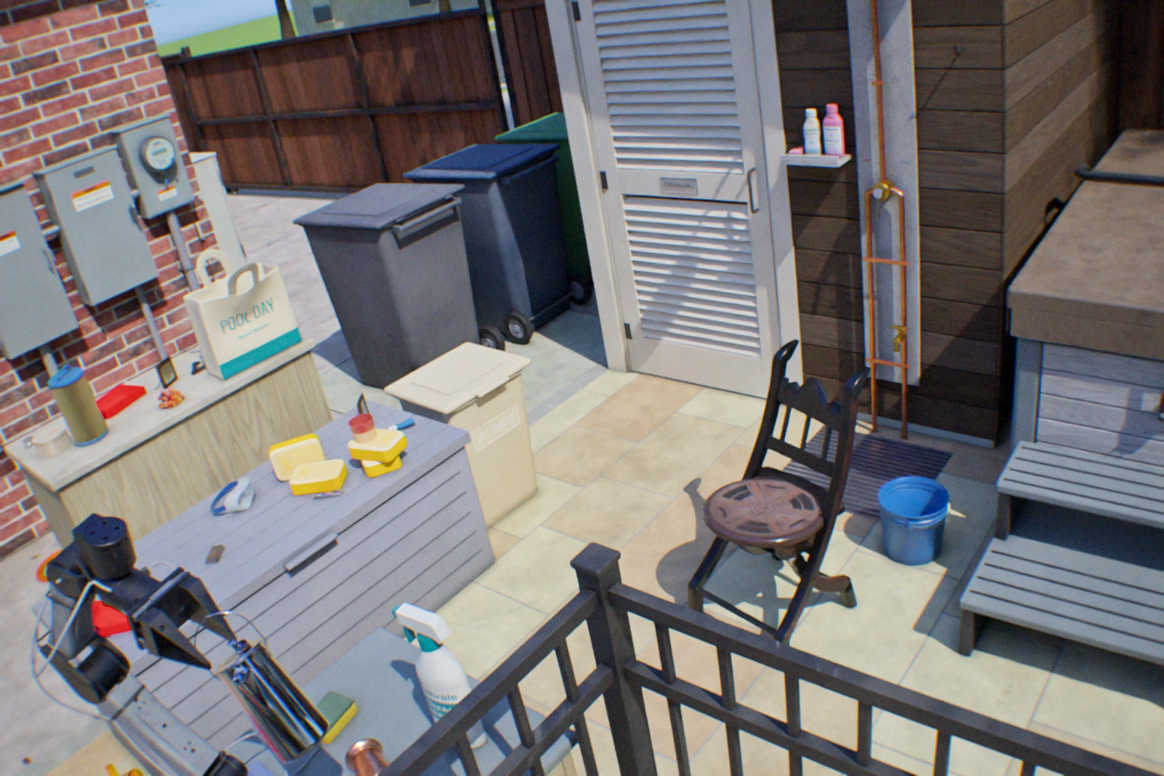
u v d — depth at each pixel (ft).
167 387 11.011
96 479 9.698
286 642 9.326
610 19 12.815
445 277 15.997
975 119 10.135
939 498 10.368
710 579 10.711
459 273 16.261
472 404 11.586
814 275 12.565
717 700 4.514
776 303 13.271
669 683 4.665
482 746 5.031
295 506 9.935
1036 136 11.085
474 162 17.144
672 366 15.191
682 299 14.461
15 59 12.492
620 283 15.080
